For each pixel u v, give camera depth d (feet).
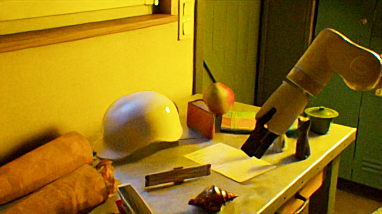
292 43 9.116
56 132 4.603
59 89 4.528
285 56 9.261
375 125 8.911
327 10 8.903
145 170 4.159
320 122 4.980
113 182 3.534
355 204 9.284
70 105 4.675
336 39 3.263
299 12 8.896
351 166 9.367
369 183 9.249
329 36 3.284
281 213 4.195
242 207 3.613
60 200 3.249
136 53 5.297
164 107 4.360
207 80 8.284
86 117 4.877
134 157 4.405
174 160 4.359
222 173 4.120
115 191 3.806
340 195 9.590
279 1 9.069
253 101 9.879
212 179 4.024
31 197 3.209
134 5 5.313
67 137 3.992
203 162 4.324
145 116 4.249
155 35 5.500
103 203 3.549
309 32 9.056
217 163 4.311
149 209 3.277
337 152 4.836
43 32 4.367
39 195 3.233
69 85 4.615
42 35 4.233
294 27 9.019
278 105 3.313
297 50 9.092
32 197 3.210
